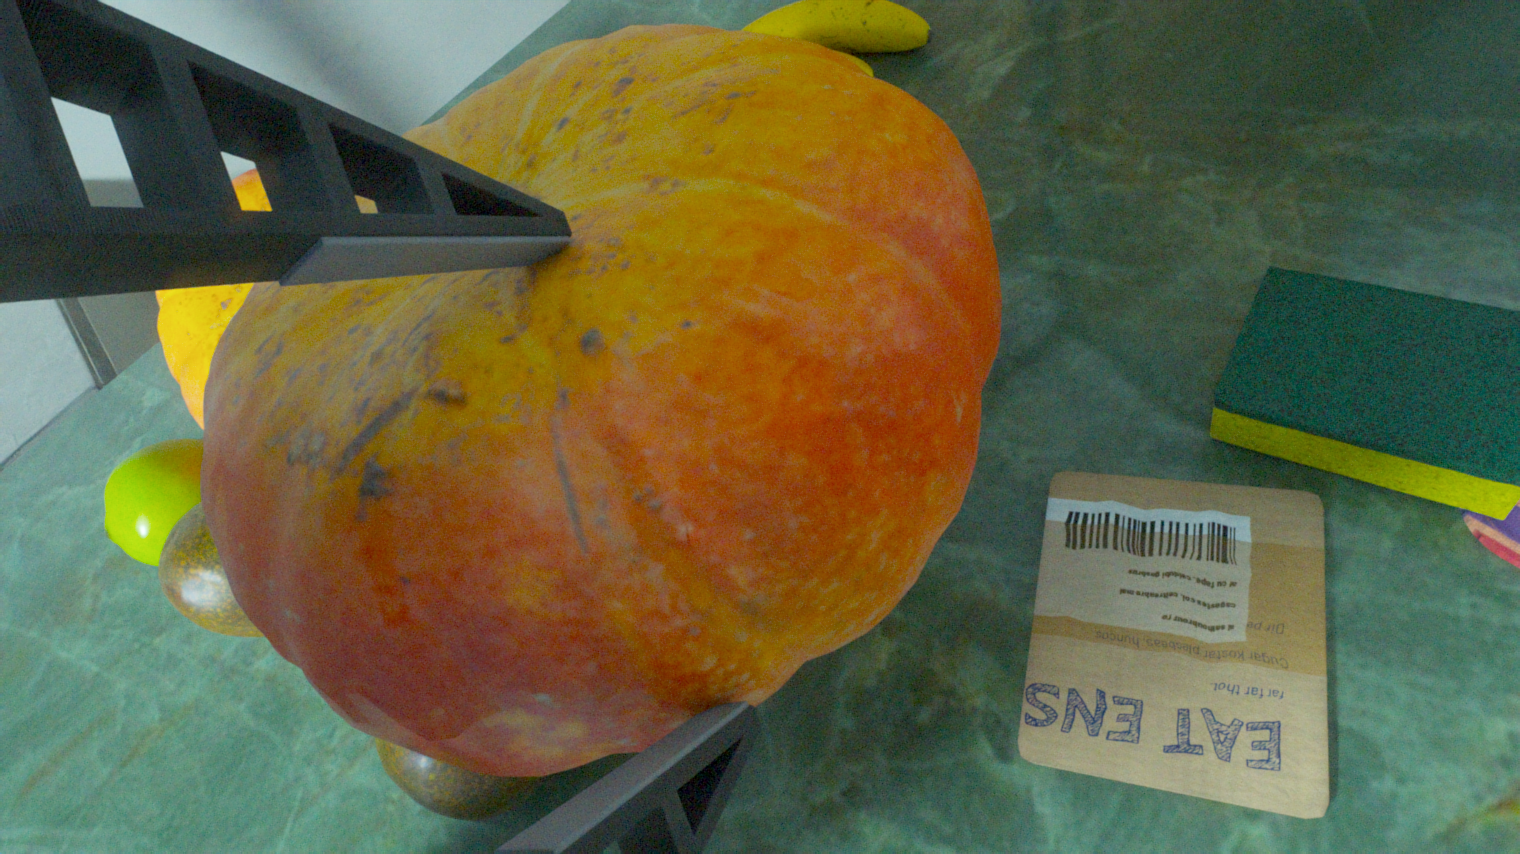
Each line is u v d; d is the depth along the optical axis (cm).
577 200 16.3
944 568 36.9
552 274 14.8
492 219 13.7
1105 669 32.8
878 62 53.3
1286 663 31.2
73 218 9.1
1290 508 33.7
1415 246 37.8
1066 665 33.3
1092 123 46.2
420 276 17.0
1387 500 33.2
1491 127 39.4
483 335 14.3
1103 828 30.8
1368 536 32.8
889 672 35.5
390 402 14.3
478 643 13.7
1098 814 31.0
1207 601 33.0
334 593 14.0
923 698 34.6
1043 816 31.5
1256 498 34.2
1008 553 36.5
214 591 38.9
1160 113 45.2
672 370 13.3
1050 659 33.6
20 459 59.1
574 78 18.7
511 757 15.2
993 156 47.0
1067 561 35.2
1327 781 29.2
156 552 44.7
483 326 14.5
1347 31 44.3
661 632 13.7
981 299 16.9
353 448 14.1
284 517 15.0
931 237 15.8
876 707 35.0
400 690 14.2
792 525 13.6
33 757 46.3
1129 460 36.9
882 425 14.2
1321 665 30.9
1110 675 32.7
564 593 13.4
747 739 14.5
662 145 15.9
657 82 17.5
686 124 16.0
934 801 32.8
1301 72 43.9
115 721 45.9
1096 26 49.5
